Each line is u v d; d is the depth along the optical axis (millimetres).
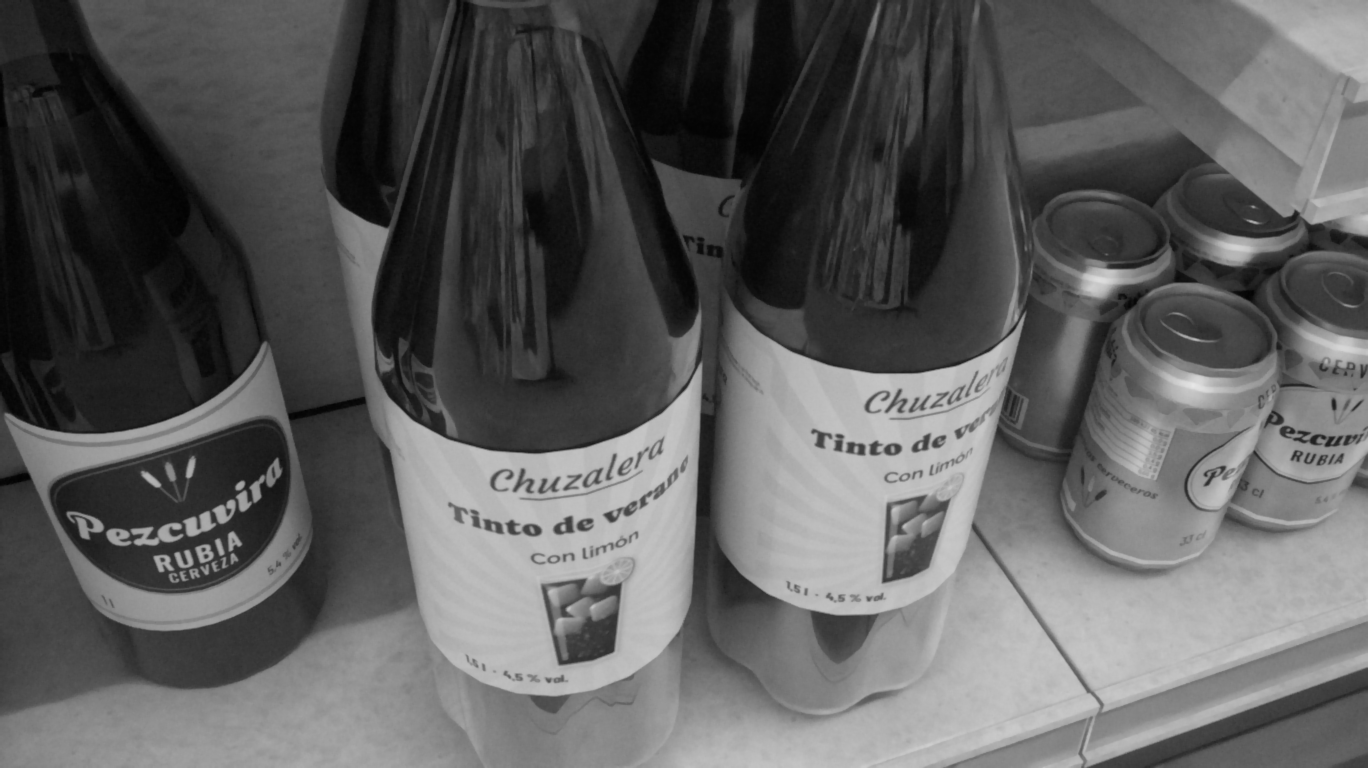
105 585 465
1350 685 672
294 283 569
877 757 492
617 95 326
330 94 416
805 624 457
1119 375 507
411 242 334
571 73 308
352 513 574
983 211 358
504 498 359
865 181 349
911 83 337
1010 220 368
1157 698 531
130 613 473
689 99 432
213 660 494
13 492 578
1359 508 592
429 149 320
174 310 400
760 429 408
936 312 364
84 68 368
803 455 403
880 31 342
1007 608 545
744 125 432
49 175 370
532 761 449
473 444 349
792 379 385
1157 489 520
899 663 486
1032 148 678
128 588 462
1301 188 356
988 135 351
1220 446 501
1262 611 547
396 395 357
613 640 410
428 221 327
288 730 494
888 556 428
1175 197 574
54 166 369
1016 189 367
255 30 492
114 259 385
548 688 418
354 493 582
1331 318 513
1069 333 550
